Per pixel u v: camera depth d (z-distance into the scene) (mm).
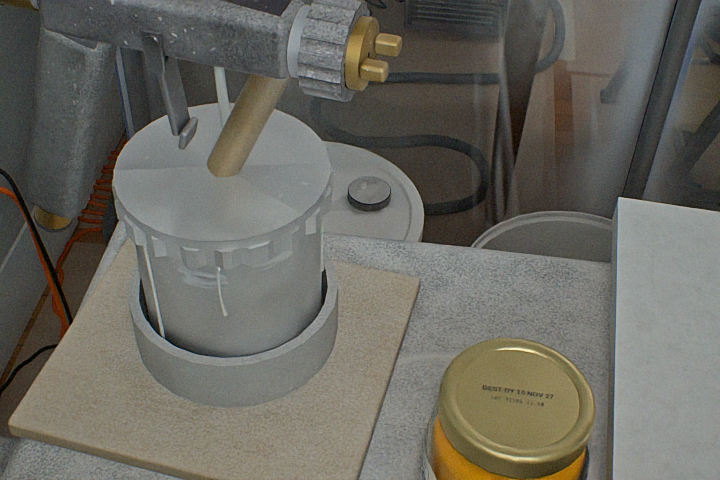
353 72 431
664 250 519
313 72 431
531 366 441
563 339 623
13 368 1597
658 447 429
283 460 539
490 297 647
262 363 541
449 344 617
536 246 1393
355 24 430
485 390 430
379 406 568
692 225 534
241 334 535
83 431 549
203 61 456
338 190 1376
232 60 450
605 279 662
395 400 585
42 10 465
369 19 434
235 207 495
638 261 512
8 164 1566
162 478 542
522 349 447
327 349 584
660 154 1520
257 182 509
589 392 429
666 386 454
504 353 446
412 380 596
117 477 542
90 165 546
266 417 559
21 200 1408
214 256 486
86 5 454
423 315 634
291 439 549
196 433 550
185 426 553
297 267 524
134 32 456
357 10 429
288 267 517
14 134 1576
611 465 427
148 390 571
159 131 538
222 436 549
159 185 506
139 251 525
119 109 2015
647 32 1378
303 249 521
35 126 523
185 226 484
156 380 575
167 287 520
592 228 1363
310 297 555
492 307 641
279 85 462
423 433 568
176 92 492
